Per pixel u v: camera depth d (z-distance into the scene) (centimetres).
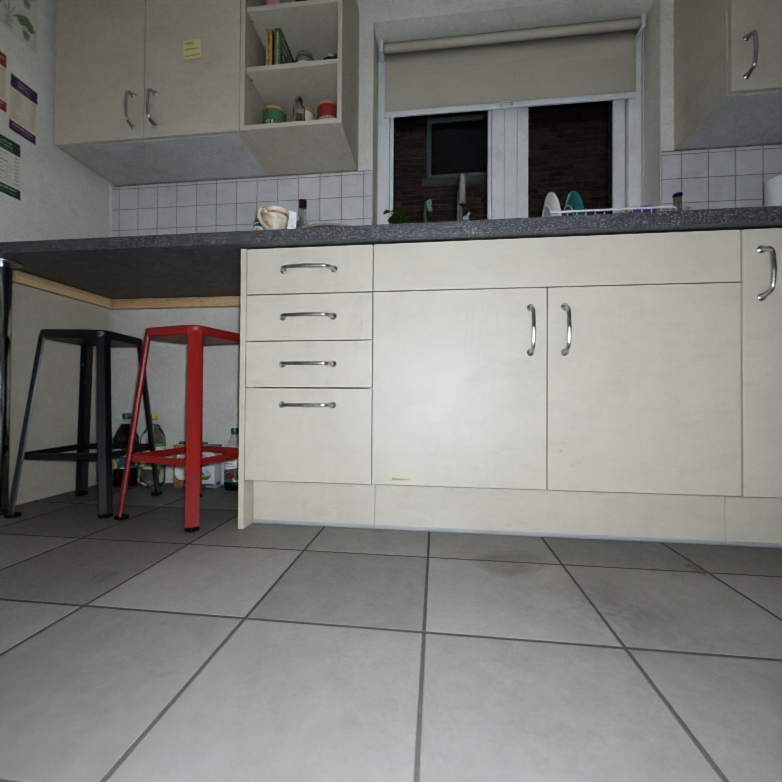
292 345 121.7
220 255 130.5
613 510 116.0
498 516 119.9
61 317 165.6
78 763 44.2
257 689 55.6
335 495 126.1
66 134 161.5
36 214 159.0
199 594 82.2
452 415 115.6
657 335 109.1
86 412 162.9
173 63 156.2
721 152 160.4
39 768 43.6
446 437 115.7
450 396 115.7
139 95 157.8
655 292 109.3
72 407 170.8
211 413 186.6
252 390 123.1
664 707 52.8
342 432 119.5
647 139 174.1
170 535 117.0
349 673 59.0
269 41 159.7
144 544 109.8
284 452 121.6
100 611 75.5
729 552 106.9
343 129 151.6
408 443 117.0
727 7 133.9
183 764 44.2
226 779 42.5
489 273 114.8
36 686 55.9
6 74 147.7
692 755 45.7
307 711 51.8
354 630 69.9
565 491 117.7
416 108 188.7
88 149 164.9
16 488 132.9
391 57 191.0
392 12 178.4
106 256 132.1
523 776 43.1
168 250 126.3
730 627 71.6
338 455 119.5
